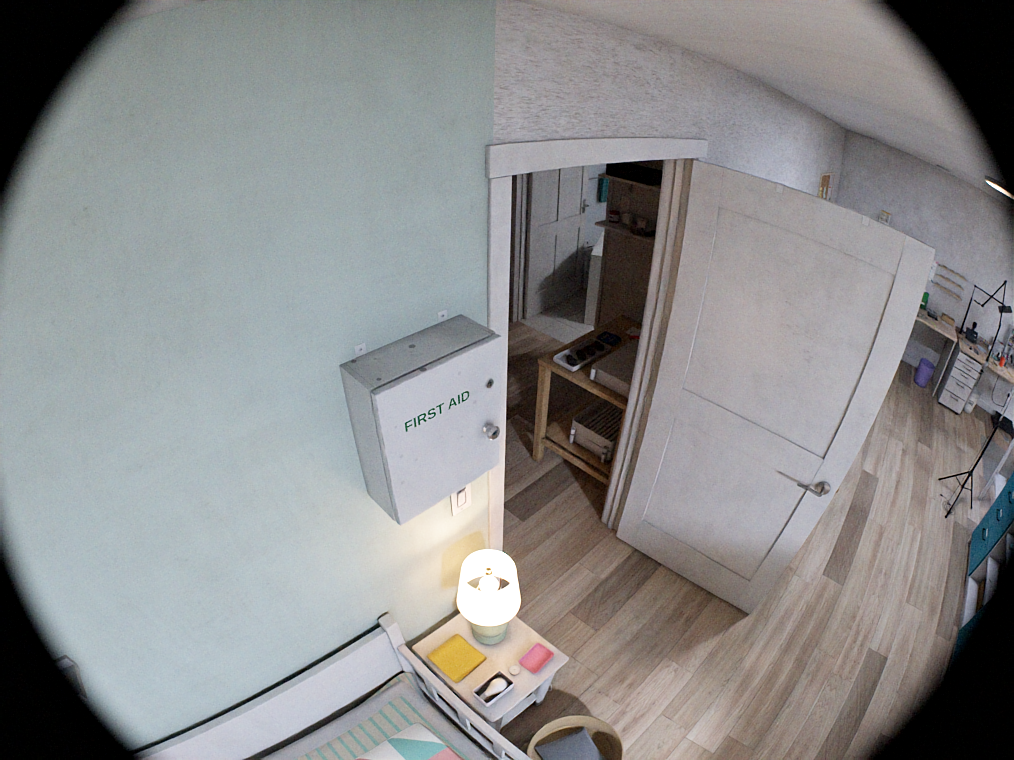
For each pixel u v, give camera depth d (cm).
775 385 165.4
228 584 88.5
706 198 155.2
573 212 467.9
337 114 67.2
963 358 327.0
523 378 395.7
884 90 76.1
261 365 77.8
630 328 310.1
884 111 114.8
